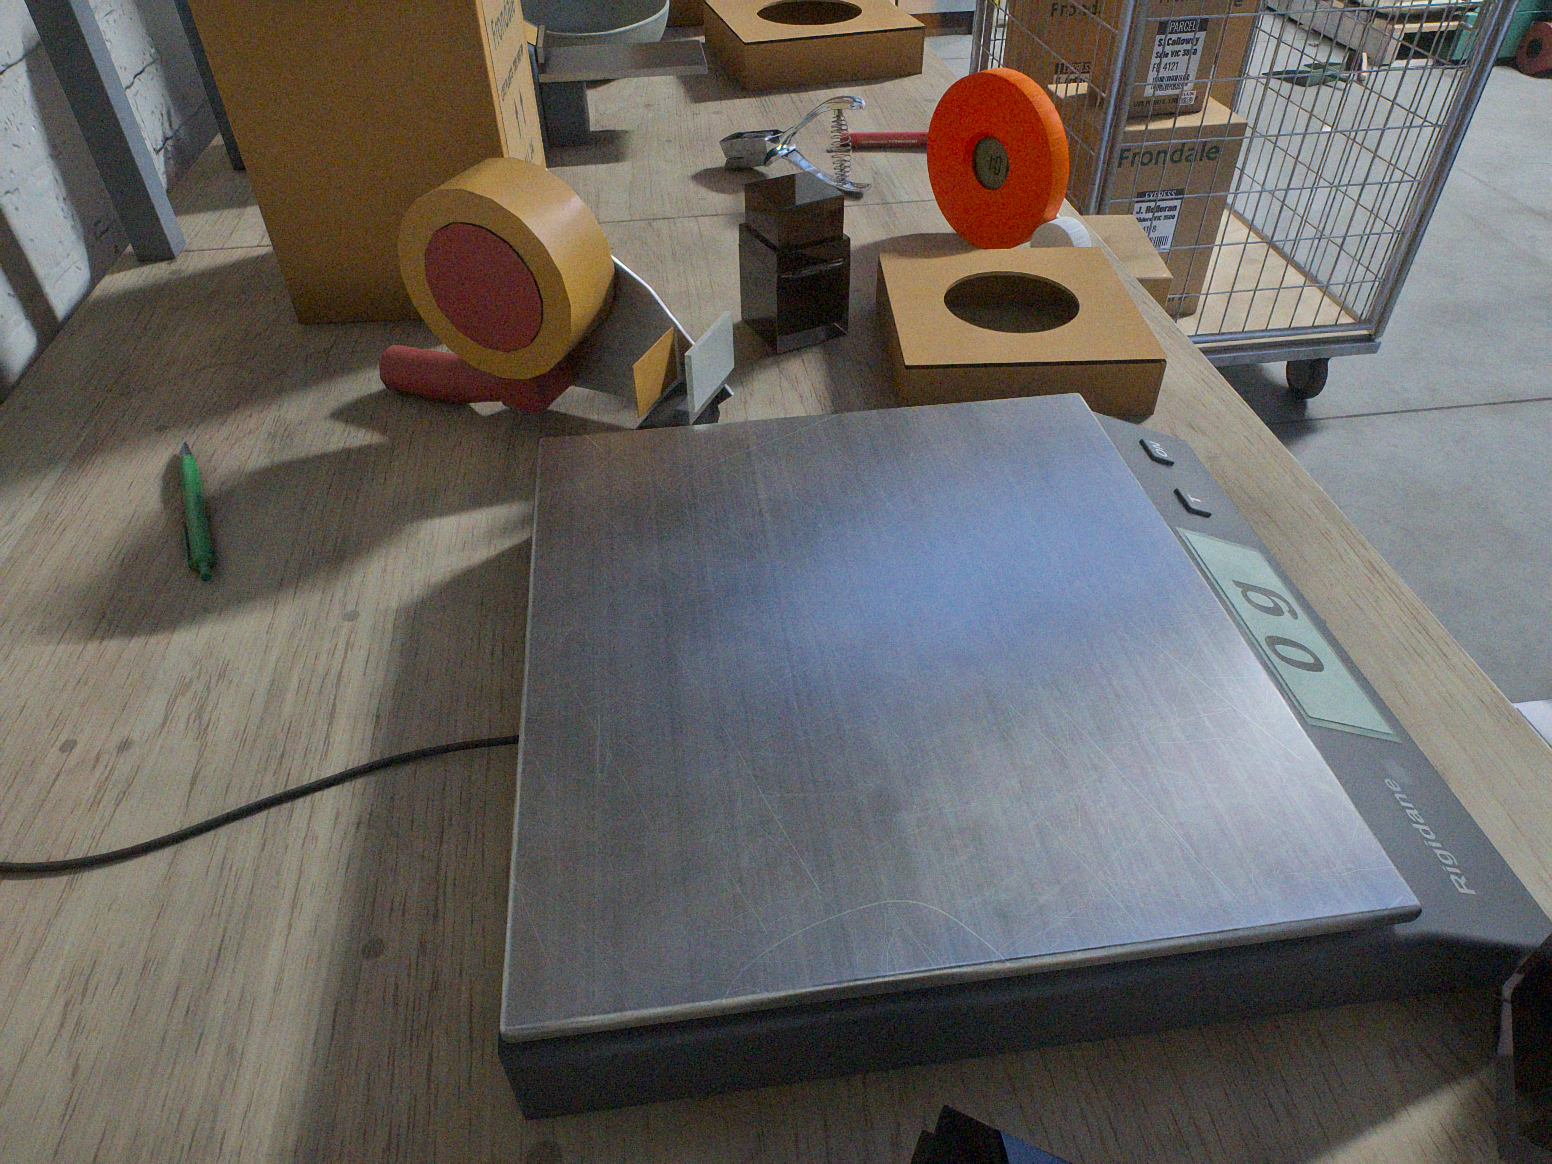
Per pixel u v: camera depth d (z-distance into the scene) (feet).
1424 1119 1.100
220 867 1.357
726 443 1.726
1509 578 6.095
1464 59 13.367
